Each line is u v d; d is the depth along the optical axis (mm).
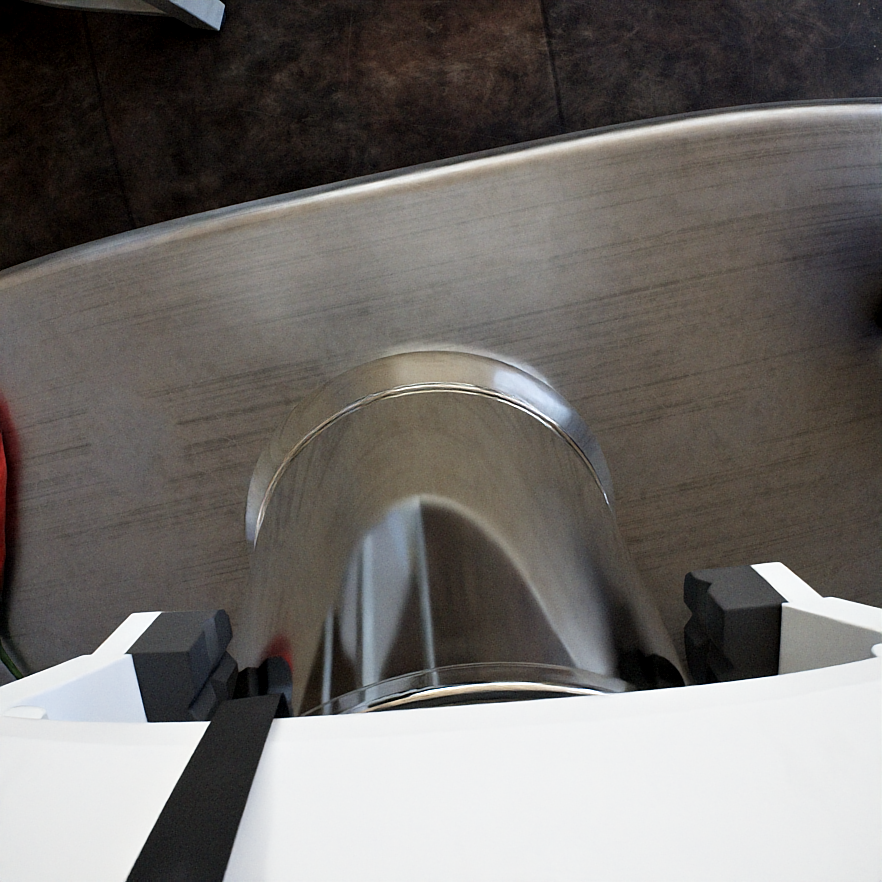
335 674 94
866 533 225
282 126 946
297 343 188
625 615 110
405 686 85
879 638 81
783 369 201
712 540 220
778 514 219
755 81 967
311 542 129
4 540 196
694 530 218
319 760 56
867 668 61
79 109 909
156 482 199
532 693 84
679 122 177
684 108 976
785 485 215
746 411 205
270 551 143
